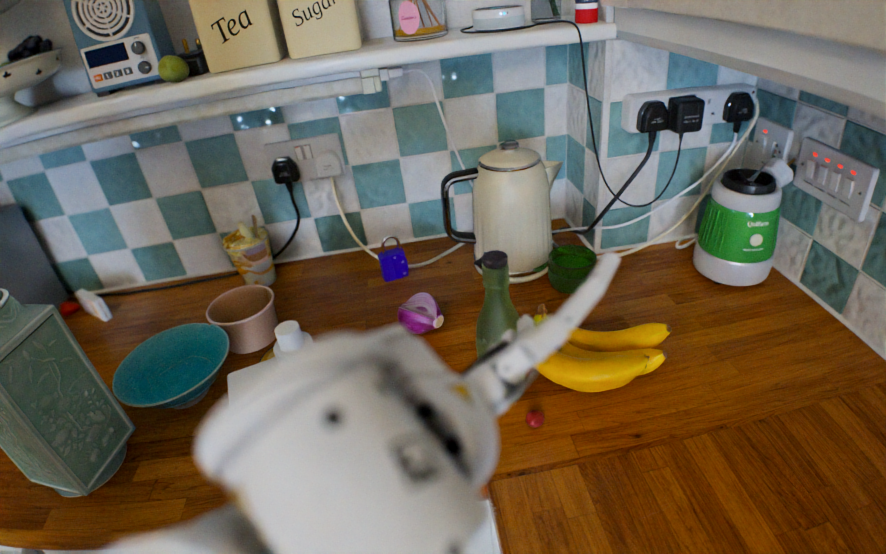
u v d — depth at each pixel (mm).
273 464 156
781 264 813
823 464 493
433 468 171
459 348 737
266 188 946
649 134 769
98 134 697
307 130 899
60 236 928
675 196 854
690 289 801
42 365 494
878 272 608
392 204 1003
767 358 645
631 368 552
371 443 164
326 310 861
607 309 780
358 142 925
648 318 750
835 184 651
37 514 529
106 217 925
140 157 875
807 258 747
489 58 877
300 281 957
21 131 640
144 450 618
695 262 829
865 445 501
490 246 841
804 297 745
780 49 398
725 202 736
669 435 562
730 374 630
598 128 817
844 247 666
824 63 353
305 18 669
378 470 159
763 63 424
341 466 157
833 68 345
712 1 444
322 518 150
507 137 962
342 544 147
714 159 862
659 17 584
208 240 986
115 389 632
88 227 929
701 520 466
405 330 246
